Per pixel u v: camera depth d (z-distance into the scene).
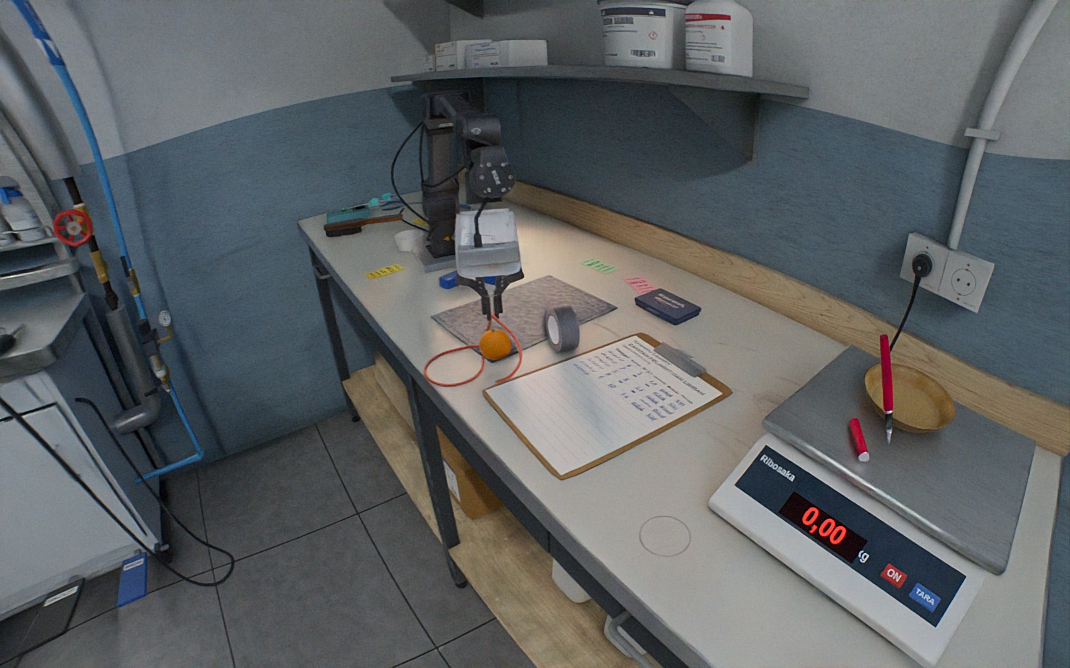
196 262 1.497
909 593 0.357
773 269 0.961
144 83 1.132
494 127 0.724
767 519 0.487
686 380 0.773
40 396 0.914
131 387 1.468
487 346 0.811
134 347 1.244
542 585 1.154
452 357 0.858
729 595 0.446
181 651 1.051
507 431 0.691
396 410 1.777
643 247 1.240
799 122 0.795
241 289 1.644
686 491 0.580
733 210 0.999
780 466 0.517
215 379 1.696
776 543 0.466
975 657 0.337
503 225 0.764
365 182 1.777
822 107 0.742
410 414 1.576
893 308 0.749
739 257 1.014
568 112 1.327
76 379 1.053
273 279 1.709
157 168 1.275
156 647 1.052
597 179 1.325
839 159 0.754
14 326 0.954
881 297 0.766
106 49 1.038
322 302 1.765
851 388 0.583
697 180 1.052
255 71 1.352
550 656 0.977
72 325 0.997
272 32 1.320
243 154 1.458
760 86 0.660
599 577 0.509
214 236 1.507
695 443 0.654
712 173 1.012
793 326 0.916
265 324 1.753
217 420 1.756
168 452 1.648
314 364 1.943
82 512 1.055
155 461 1.531
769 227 0.937
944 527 0.367
